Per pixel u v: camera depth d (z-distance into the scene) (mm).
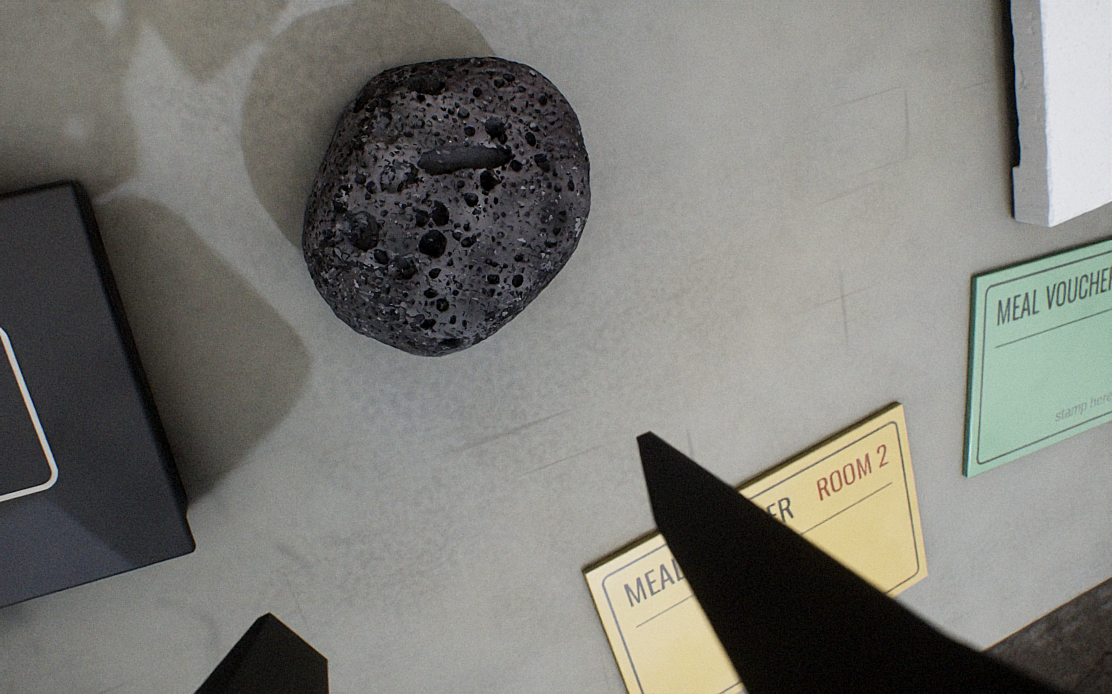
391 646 195
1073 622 1578
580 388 194
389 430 180
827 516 230
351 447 178
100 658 171
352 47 157
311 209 134
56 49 139
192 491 169
